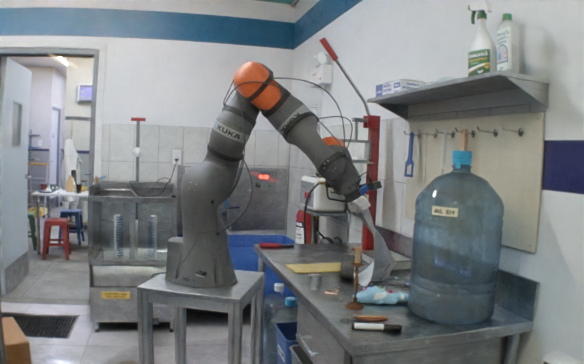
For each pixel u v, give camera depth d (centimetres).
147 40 371.0
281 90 161.1
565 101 119.8
